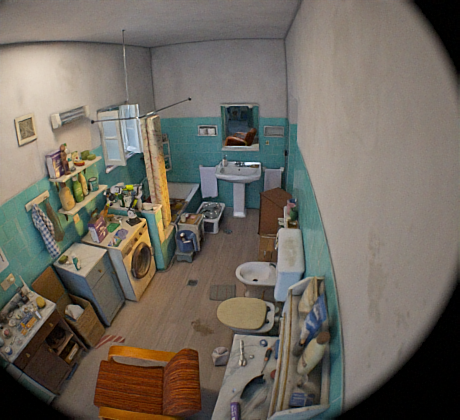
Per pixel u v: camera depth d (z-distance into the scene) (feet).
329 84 3.280
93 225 7.609
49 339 5.196
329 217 3.333
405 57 1.024
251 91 12.322
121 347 5.250
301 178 6.640
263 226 11.636
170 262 10.941
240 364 3.868
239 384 3.438
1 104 4.687
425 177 0.964
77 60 7.405
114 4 4.283
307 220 5.168
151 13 5.625
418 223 1.005
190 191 14.571
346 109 2.556
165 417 3.452
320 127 4.188
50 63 6.189
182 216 11.391
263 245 9.153
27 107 5.652
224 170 13.857
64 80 6.990
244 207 13.988
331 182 3.358
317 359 1.762
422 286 0.813
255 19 6.948
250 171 13.500
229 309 6.688
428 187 0.927
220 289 9.221
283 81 11.679
